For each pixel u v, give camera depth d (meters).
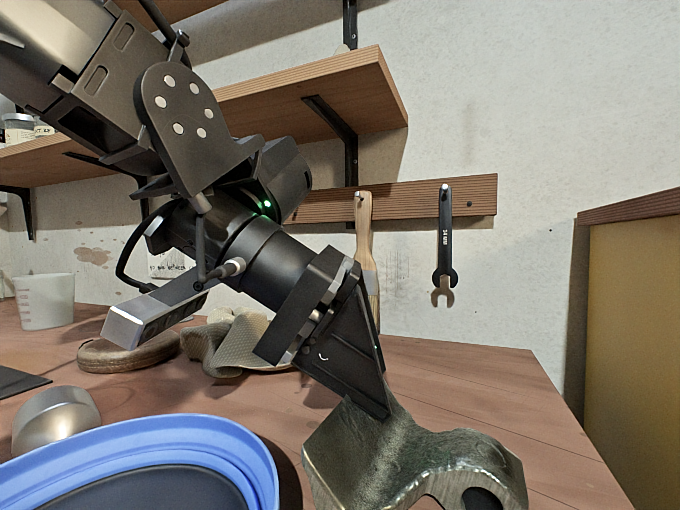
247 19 0.599
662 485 0.254
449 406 0.288
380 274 0.526
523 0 0.422
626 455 0.309
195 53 0.656
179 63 0.172
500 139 0.443
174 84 0.160
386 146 0.508
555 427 0.253
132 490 0.190
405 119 0.456
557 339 0.431
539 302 0.437
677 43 0.365
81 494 0.188
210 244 0.200
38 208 0.936
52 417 0.205
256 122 0.455
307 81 0.342
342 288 0.201
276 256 0.203
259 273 0.201
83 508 0.177
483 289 0.464
